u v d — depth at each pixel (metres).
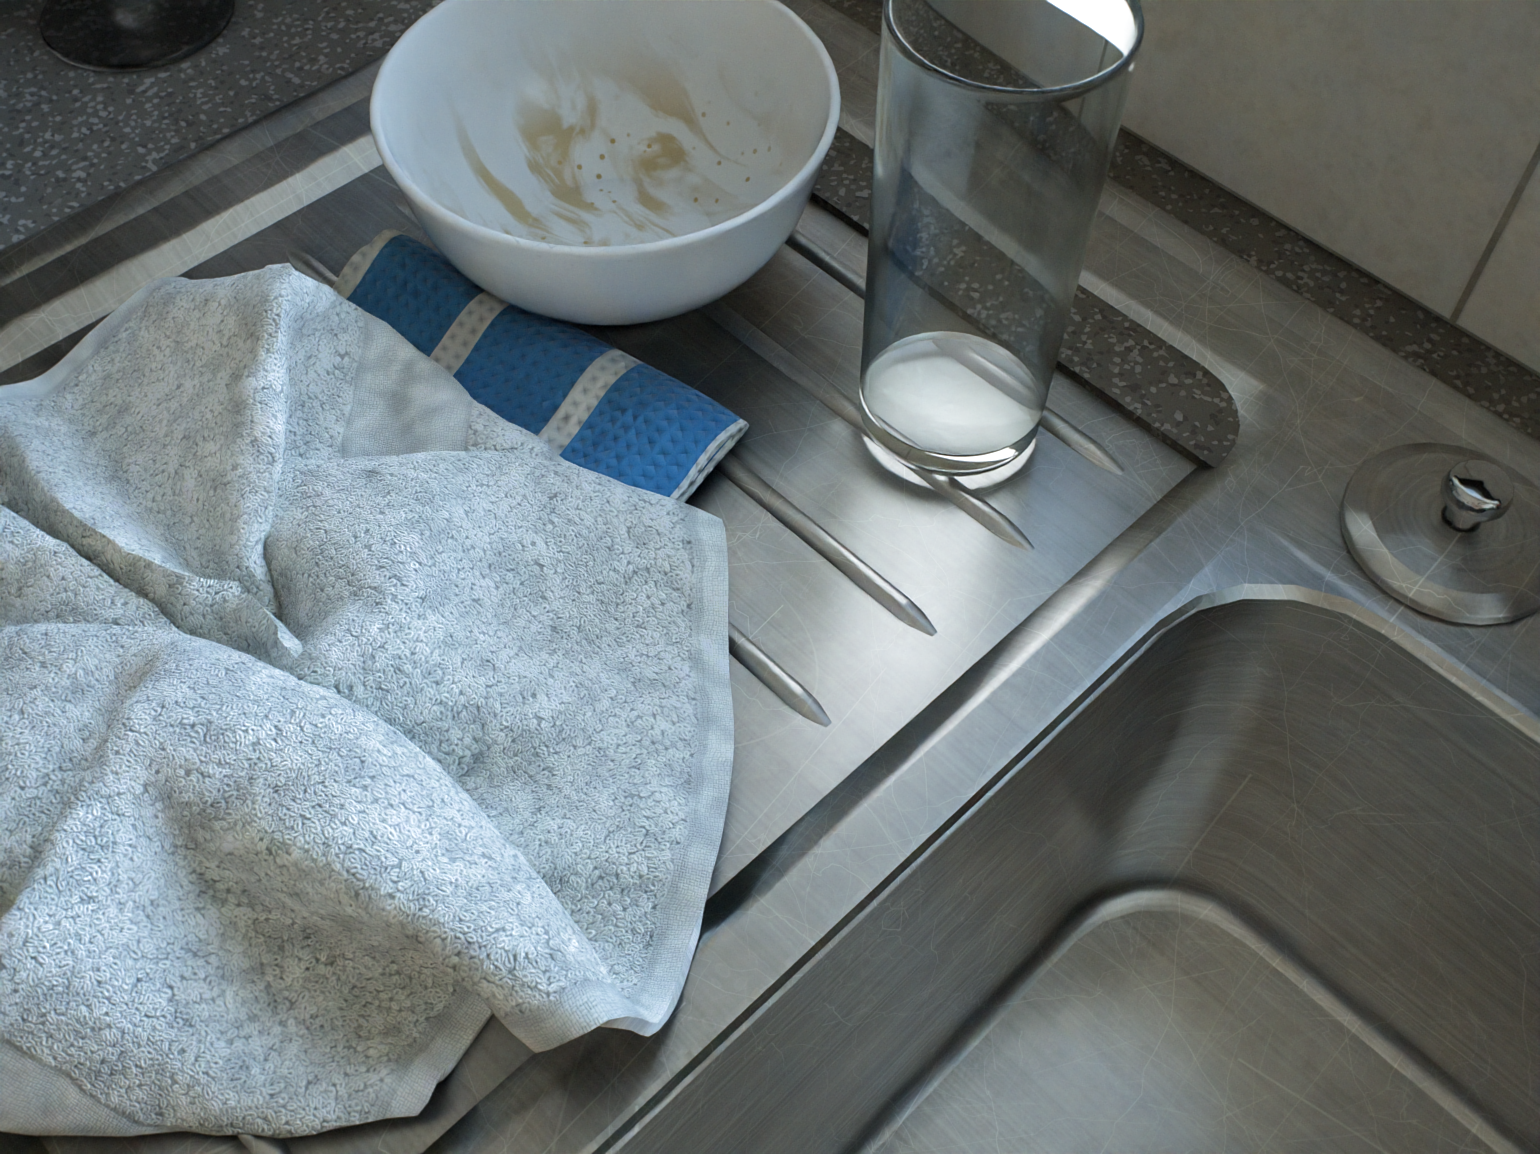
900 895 0.417
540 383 0.502
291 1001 0.379
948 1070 0.552
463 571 0.428
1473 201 0.502
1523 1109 0.527
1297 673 0.490
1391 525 0.471
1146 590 0.464
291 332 0.466
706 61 0.553
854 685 0.451
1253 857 0.561
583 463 0.484
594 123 0.564
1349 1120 0.545
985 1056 0.556
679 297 0.482
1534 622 0.460
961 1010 0.540
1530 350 0.517
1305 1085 0.552
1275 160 0.550
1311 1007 0.568
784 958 0.395
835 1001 0.428
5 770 0.391
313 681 0.402
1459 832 0.481
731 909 0.403
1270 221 0.565
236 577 0.438
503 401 0.501
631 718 0.426
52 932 0.350
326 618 0.419
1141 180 0.578
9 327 0.520
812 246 0.555
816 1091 0.465
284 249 0.553
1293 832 0.539
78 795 0.361
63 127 0.584
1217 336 0.527
